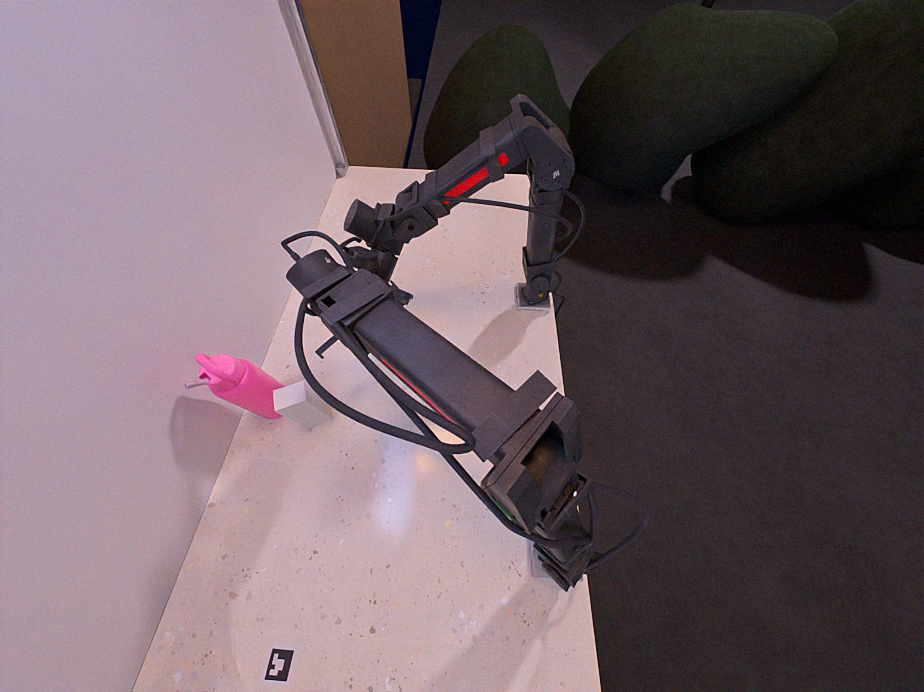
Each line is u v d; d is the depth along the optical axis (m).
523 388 0.229
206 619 0.486
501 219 0.955
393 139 2.075
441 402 0.238
